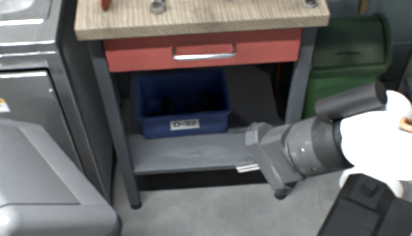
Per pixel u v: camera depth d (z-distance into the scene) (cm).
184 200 188.1
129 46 125.1
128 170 167.3
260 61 131.7
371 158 70.7
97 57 128.9
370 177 167.5
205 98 182.2
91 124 150.8
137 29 118.4
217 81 184.3
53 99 126.1
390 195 166.2
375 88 70.7
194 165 170.6
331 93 184.6
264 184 191.6
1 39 112.6
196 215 184.2
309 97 186.3
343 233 157.9
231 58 130.3
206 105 180.1
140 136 178.5
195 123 173.0
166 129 174.0
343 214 161.9
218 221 182.6
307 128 78.5
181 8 120.9
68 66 126.7
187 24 118.2
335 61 174.1
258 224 181.6
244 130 179.2
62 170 113.5
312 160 77.8
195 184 192.2
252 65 198.4
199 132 177.1
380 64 174.9
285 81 217.6
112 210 111.3
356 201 162.6
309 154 77.6
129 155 163.2
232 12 119.6
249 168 89.6
